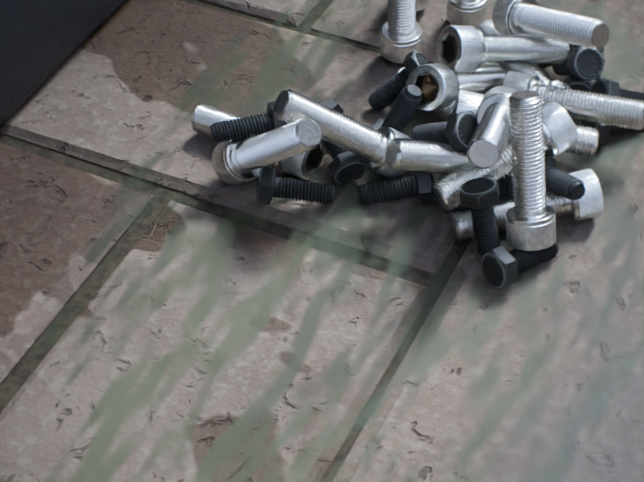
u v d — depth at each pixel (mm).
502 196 462
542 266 453
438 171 459
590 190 455
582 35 467
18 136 514
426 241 463
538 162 432
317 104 455
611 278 448
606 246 458
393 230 467
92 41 553
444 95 471
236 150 472
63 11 521
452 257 462
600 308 438
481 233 447
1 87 498
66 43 531
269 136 453
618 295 442
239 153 469
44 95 528
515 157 435
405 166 453
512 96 427
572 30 471
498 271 438
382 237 465
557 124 450
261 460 401
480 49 478
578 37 469
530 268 452
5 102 505
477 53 478
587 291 444
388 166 467
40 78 522
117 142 506
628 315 436
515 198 440
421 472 395
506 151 452
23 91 514
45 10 508
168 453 404
